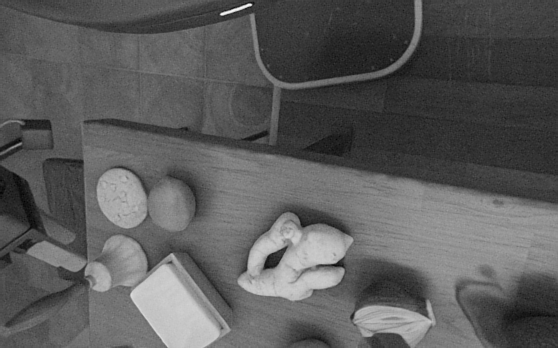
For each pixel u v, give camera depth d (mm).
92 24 405
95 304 594
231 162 449
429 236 382
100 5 390
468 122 1168
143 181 505
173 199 433
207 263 496
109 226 546
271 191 437
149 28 417
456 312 389
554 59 1064
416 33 944
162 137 479
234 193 457
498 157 1159
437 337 402
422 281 395
